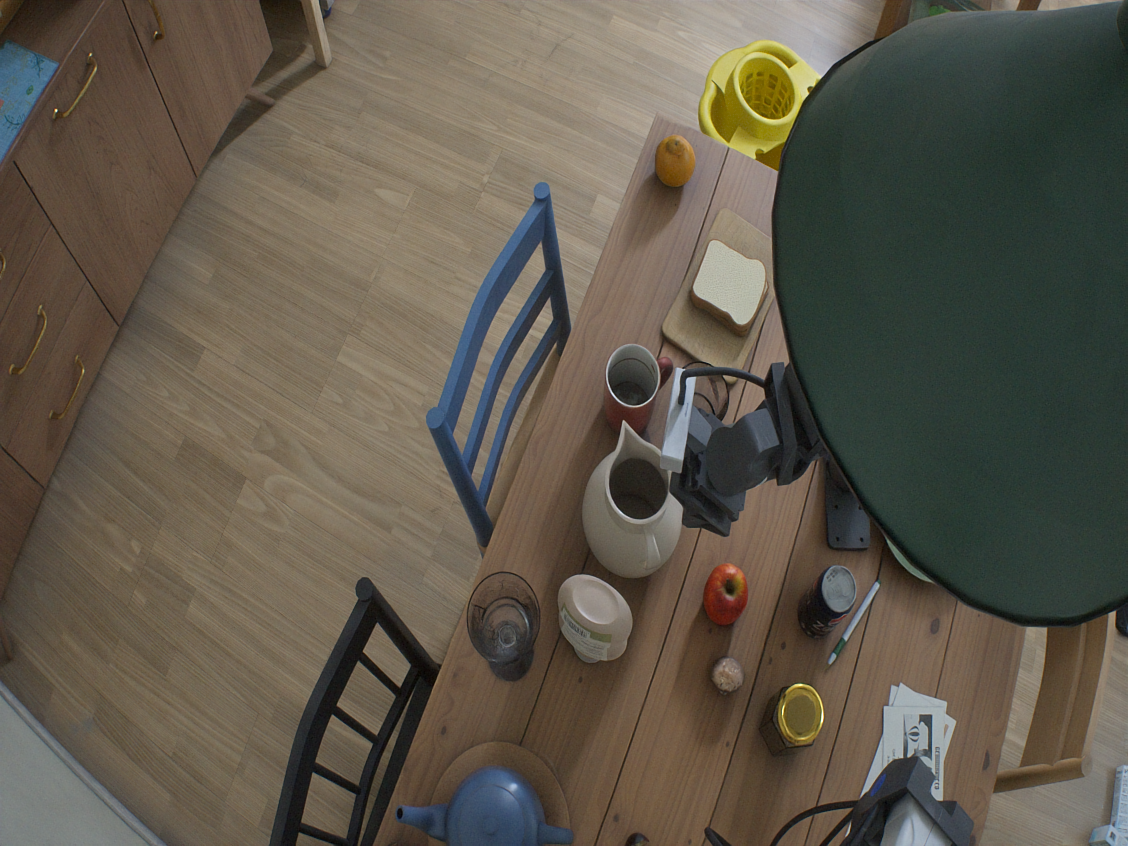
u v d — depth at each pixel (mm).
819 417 487
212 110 2100
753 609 1237
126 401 2155
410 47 2526
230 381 2174
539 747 1175
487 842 1007
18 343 1633
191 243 2310
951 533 443
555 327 1578
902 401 441
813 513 1282
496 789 1035
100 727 1878
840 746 1172
